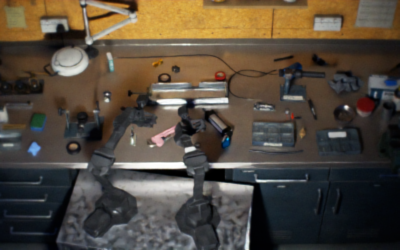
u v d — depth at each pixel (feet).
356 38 13.835
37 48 14.075
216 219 11.829
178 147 12.422
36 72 13.592
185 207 11.699
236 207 12.012
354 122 12.733
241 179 12.696
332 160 12.194
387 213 13.453
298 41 13.986
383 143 12.351
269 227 13.780
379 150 12.253
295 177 12.649
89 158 12.290
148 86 13.359
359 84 13.322
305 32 13.746
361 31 13.702
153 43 14.057
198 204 11.495
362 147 12.365
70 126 12.697
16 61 13.851
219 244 11.520
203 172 10.730
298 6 12.655
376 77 13.132
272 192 12.968
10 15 13.456
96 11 13.405
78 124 12.725
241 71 13.579
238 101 13.090
